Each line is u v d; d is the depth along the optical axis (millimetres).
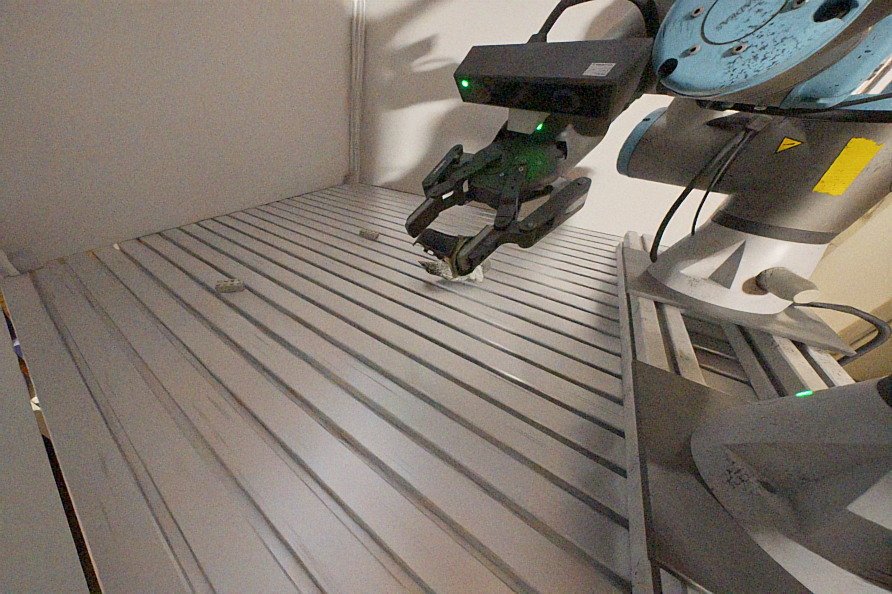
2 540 125
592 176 611
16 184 411
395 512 190
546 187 223
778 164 278
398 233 611
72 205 467
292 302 388
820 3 109
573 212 212
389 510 190
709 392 223
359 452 233
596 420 254
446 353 314
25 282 414
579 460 221
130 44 446
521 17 568
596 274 477
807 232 277
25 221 432
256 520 194
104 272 444
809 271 292
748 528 147
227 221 648
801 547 131
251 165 689
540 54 179
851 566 119
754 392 280
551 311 386
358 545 175
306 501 194
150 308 369
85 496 193
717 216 331
